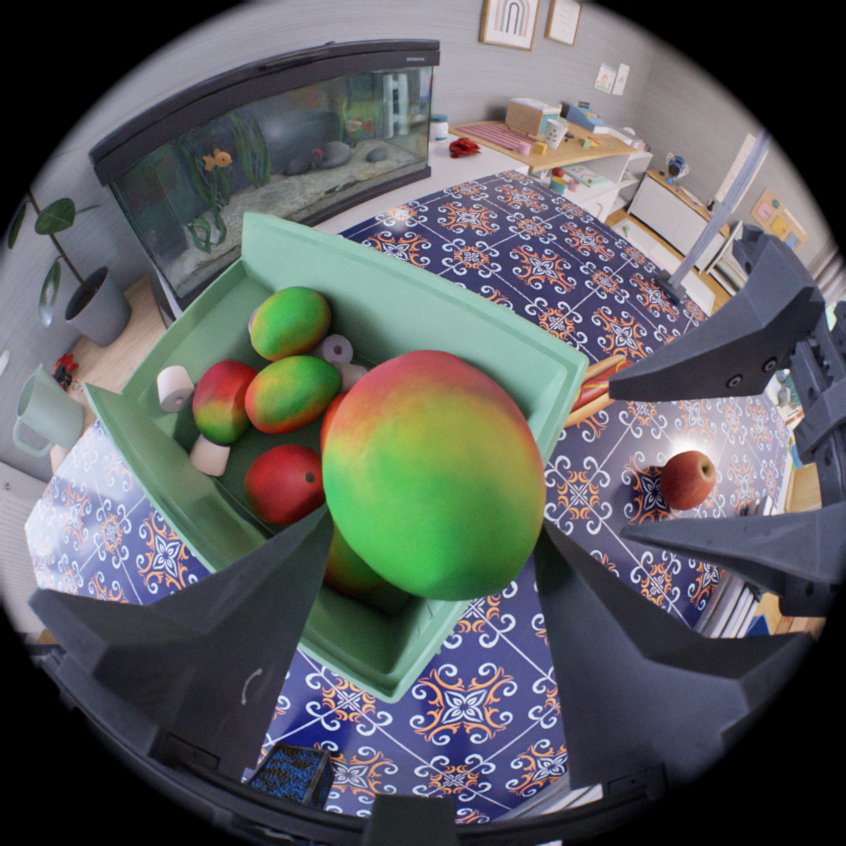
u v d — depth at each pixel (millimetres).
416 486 57
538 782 177
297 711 215
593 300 410
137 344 486
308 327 246
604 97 1099
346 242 208
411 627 164
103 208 359
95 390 171
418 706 226
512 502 60
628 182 1655
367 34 397
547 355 188
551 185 1172
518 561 63
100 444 304
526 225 470
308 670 235
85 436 306
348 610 196
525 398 236
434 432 60
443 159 678
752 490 307
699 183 1472
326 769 173
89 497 275
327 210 531
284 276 284
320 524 84
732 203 232
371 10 316
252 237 251
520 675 239
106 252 446
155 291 650
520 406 249
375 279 219
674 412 348
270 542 71
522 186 530
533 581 275
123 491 285
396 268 207
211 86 188
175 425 279
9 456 391
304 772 151
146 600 241
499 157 707
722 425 345
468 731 214
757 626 576
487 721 219
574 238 467
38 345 391
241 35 232
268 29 254
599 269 440
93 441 305
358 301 255
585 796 134
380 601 264
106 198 348
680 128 1202
